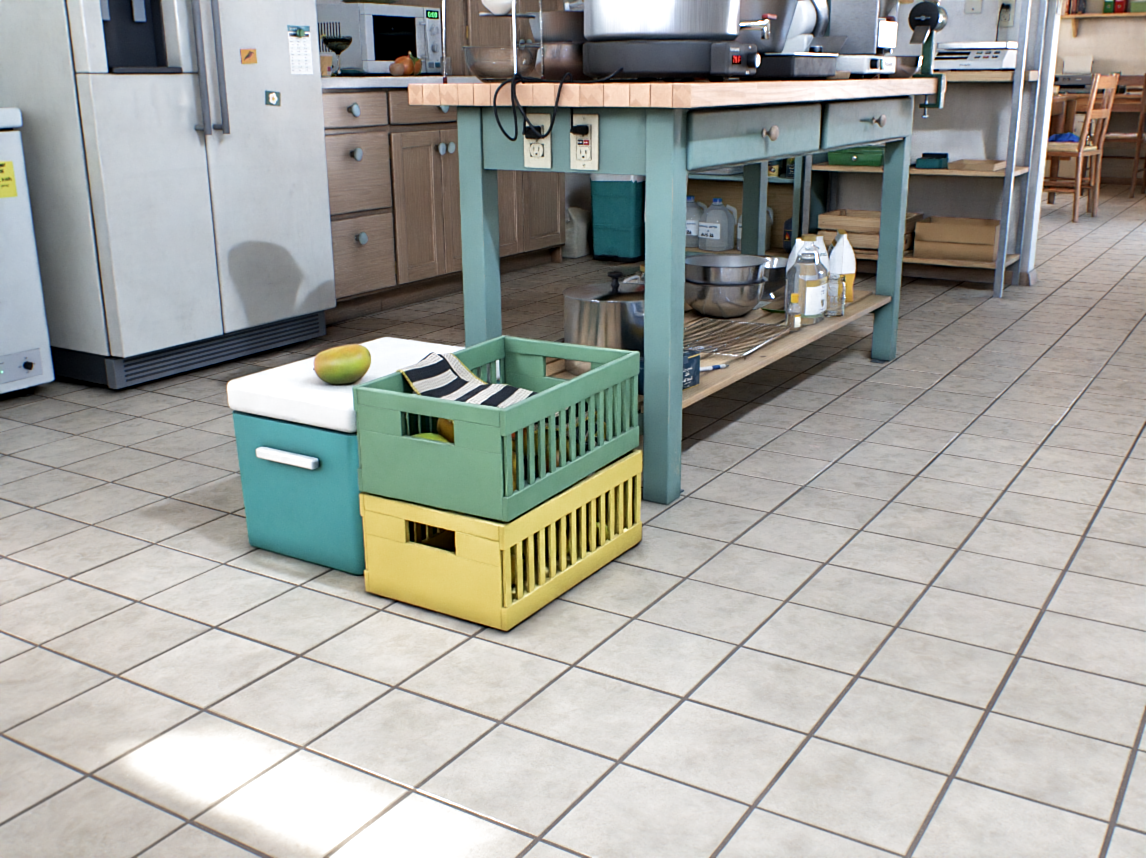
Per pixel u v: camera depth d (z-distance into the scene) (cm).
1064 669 188.7
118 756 166.5
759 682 185.3
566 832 149.0
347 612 210.5
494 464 193.8
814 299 338.5
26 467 290.1
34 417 332.9
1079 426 317.8
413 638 200.6
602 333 277.6
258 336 399.4
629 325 277.0
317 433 220.5
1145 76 858.8
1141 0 952.9
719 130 253.2
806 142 296.5
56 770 163.1
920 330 437.3
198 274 366.3
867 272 563.2
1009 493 267.7
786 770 161.9
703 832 148.8
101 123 329.6
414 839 147.8
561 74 283.2
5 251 336.4
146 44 350.4
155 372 365.1
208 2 354.5
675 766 163.0
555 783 159.3
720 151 255.2
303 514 228.7
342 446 217.9
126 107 335.7
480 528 198.5
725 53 241.9
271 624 206.1
